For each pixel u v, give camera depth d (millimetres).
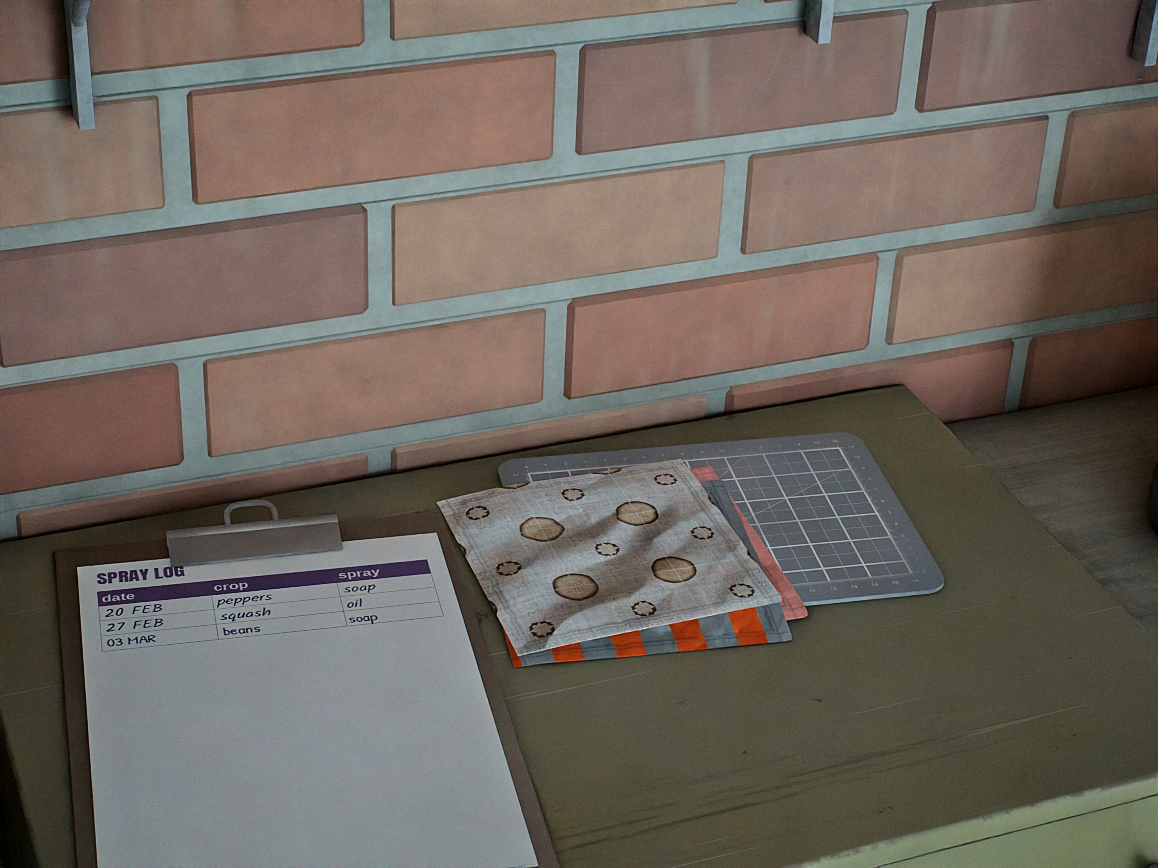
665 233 1390
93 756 1151
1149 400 1591
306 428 1364
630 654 1248
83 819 1112
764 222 1413
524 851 1104
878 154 1419
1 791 1346
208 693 1198
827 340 1480
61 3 1170
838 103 1387
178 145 1240
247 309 1305
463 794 1138
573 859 1107
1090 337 1568
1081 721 1216
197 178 1251
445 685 1212
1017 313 1531
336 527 1325
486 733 1179
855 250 1455
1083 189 1497
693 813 1140
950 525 1373
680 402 1463
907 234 1465
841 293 1464
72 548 1309
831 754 1184
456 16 1260
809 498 1386
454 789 1140
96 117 1211
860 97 1391
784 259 1437
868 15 1364
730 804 1147
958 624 1287
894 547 1344
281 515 1352
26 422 1289
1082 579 1330
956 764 1181
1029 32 1412
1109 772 1181
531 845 1108
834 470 1415
